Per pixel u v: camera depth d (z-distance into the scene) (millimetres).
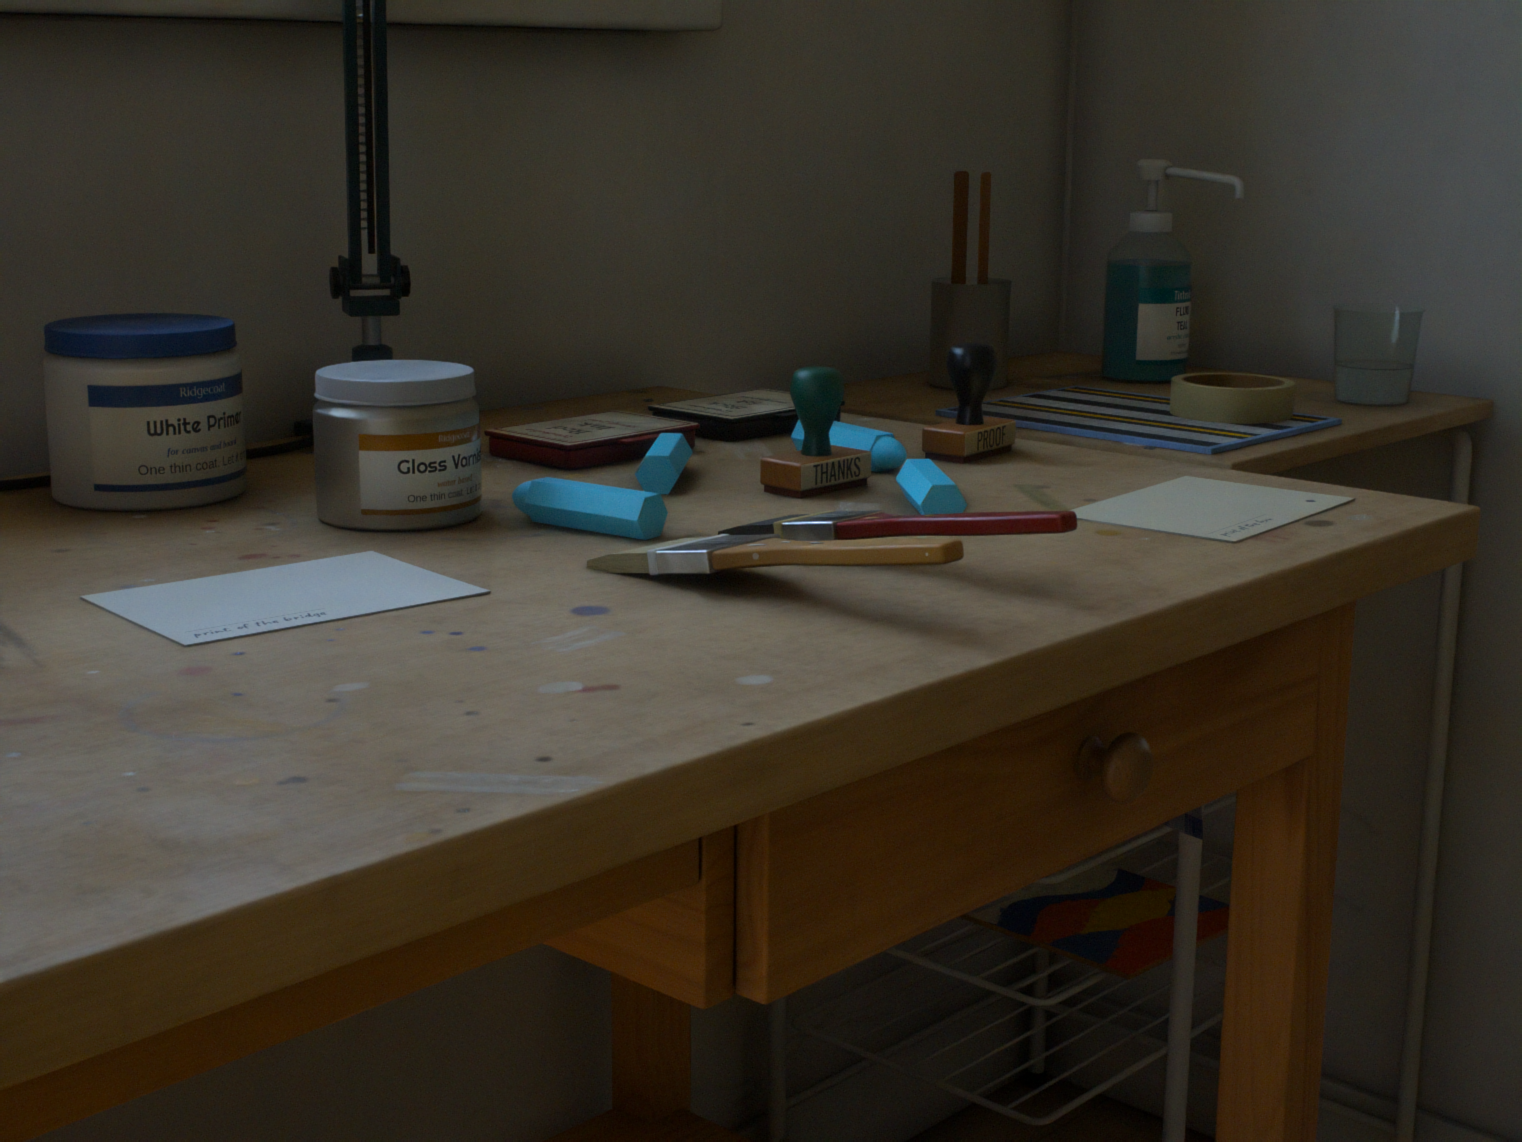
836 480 1198
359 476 1079
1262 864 1214
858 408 1632
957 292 1712
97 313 1269
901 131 1790
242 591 957
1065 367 1870
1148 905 1800
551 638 886
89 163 1249
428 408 1080
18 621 906
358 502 1083
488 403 1504
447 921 658
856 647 876
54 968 559
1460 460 1718
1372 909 1887
